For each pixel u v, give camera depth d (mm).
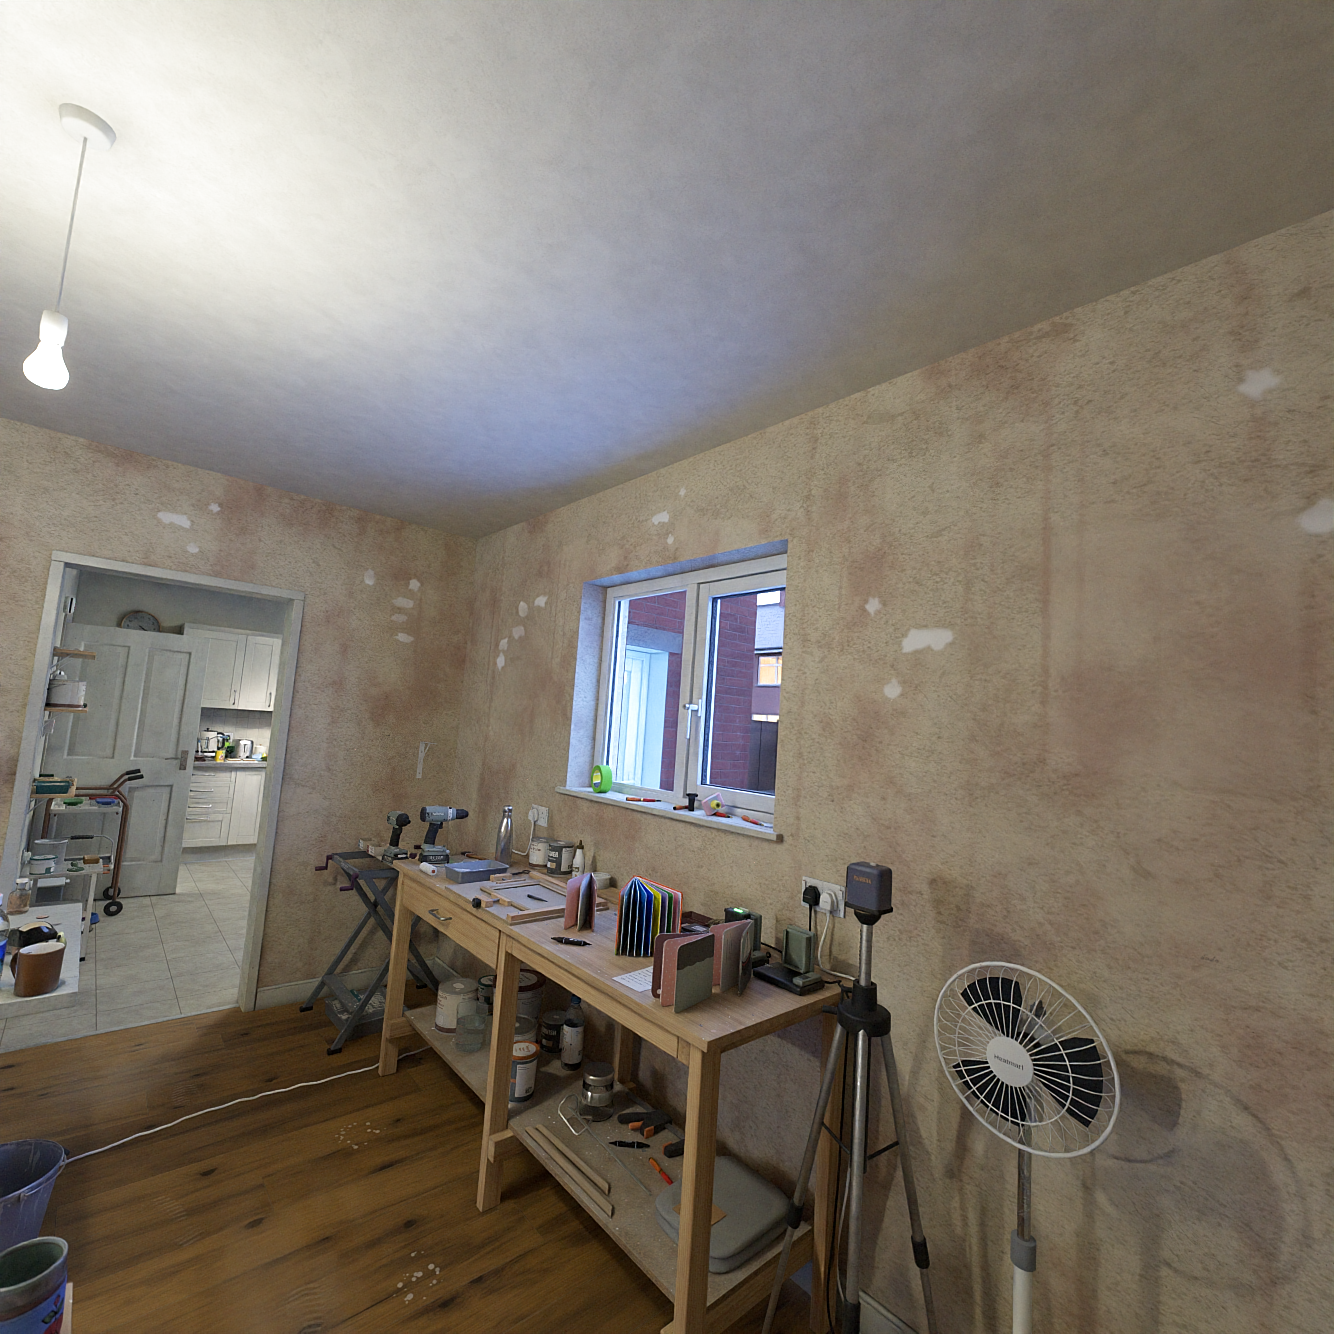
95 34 1070
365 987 3491
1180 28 952
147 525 2948
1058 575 1525
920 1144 1611
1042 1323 1381
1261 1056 1180
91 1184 1981
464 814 2854
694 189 1295
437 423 2426
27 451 2695
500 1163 2019
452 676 3877
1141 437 1432
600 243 1458
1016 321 1625
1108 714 1418
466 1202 2013
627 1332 1619
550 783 3065
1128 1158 1305
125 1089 2464
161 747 4885
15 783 2633
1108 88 1044
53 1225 1821
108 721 4715
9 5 1033
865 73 1047
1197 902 1271
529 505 3291
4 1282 732
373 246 1517
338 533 3480
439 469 2886
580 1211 2009
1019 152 1166
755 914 1877
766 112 1124
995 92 1063
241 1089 2514
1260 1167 1165
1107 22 950
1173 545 1366
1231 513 1301
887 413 1922
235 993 3326
